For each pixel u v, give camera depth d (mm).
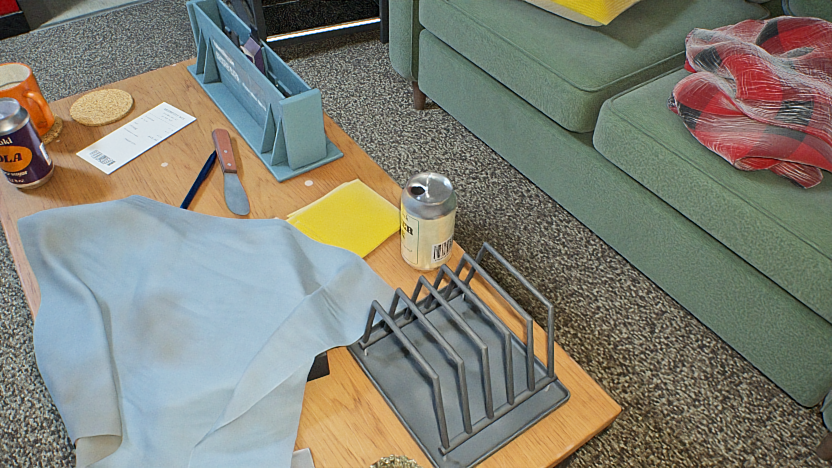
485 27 1266
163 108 1030
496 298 777
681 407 1145
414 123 1721
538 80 1185
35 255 750
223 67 1028
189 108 1035
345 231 837
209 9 1053
